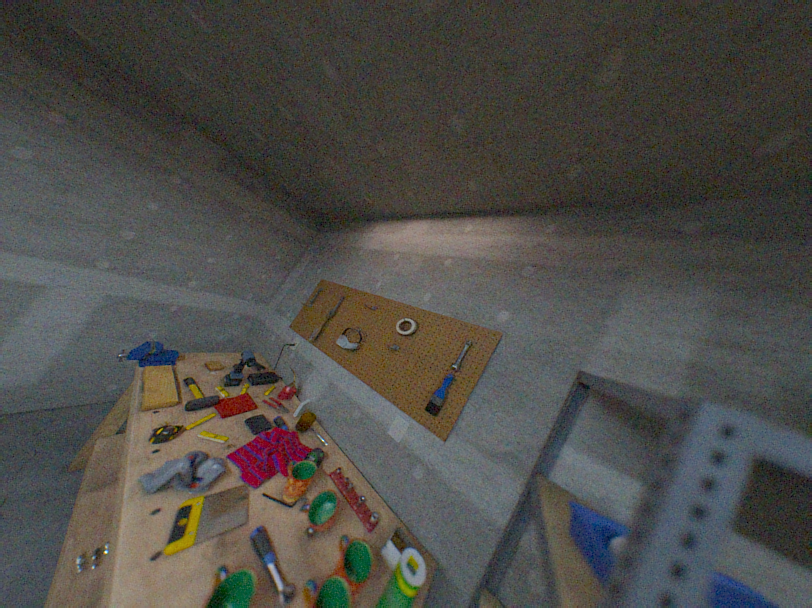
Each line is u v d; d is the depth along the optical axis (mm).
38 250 1034
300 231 1983
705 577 176
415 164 920
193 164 1307
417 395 830
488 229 1025
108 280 1235
